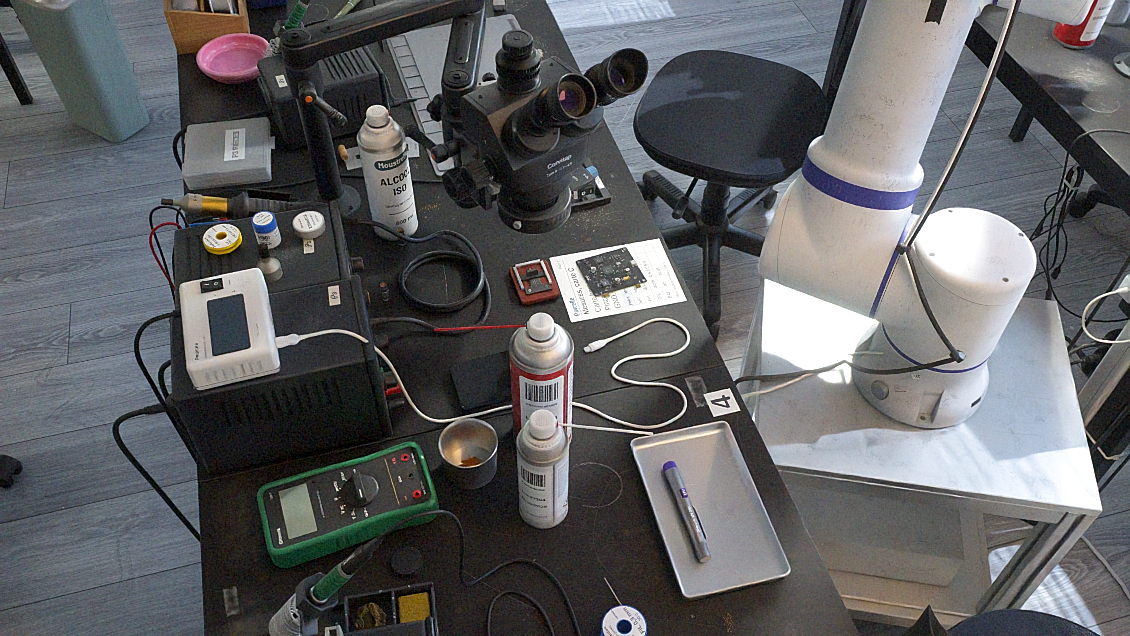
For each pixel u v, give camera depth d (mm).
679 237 2332
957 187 2632
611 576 1090
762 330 1572
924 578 1709
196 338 1040
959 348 1341
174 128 2755
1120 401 1662
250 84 1669
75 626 1813
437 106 1332
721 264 2435
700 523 1123
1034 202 2596
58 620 1820
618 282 1373
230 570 1090
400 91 1662
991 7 1851
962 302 1277
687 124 2046
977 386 1430
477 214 1468
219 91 1656
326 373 1080
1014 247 1297
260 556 1101
